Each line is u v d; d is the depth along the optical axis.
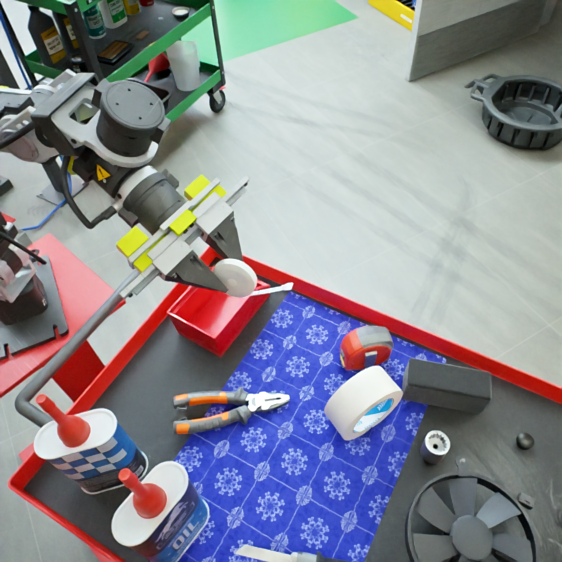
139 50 2.132
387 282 1.998
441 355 0.897
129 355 0.910
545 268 2.019
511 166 2.397
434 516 0.687
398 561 0.703
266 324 0.947
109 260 2.107
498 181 2.337
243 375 0.882
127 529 0.586
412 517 0.737
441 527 0.680
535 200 2.254
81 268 1.033
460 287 1.973
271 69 2.977
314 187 2.346
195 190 0.611
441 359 0.891
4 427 1.675
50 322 0.942
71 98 0.533
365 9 3.404
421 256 2.075
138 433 0.825
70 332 0.939
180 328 0.908
